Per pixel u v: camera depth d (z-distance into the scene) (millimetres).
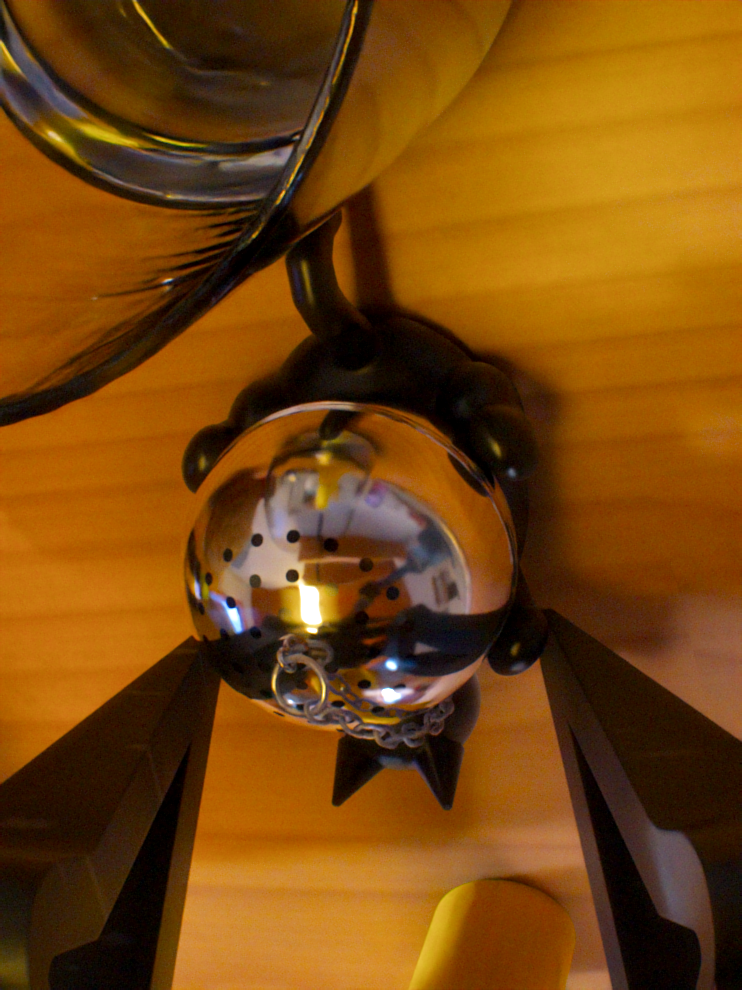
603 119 156
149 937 146
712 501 174
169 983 150
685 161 155
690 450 172
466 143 162
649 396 170
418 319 175
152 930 147
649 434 173
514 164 162
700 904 108
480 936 202
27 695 227
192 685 165
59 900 114
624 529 180
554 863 210
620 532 180
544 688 195
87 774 139
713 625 183
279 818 223
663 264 162
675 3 147
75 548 209
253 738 216
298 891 230
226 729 217
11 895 108
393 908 225
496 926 204
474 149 162
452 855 216
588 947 217
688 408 170
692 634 184
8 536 212
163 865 152
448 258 170
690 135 154
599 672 155
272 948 239
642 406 171
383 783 212
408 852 218
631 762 135
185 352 187
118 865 132
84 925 121
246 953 242
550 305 169
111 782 137
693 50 149
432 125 162
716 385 167
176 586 206
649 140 155
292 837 224
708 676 187
